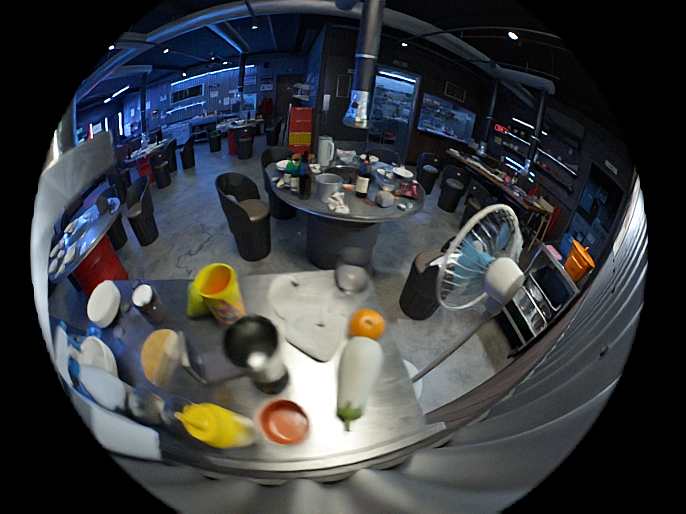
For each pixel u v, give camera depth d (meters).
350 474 0.145
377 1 0.548
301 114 3.380
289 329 0.411
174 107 4.285
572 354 0.121
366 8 0.610
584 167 1.398
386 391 0.338
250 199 1.647
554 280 1.106
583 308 0.291
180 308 0.406
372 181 1.441
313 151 3.753
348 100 3.114
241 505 0.051
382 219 1.116
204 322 0.396
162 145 2.616
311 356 0.372
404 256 1.977
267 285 0.505
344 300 0.499
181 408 0.191
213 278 0.379
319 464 0.185
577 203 1.762
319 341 0.408
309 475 0.147
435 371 1.140
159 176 2.532
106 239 0.973
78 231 0.686
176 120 4.640
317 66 2.854
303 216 2.301
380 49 2.506
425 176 2.986
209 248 1.770
